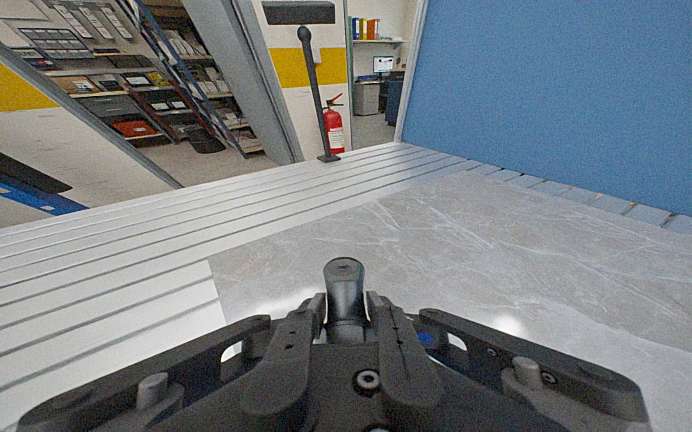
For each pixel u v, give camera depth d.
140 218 0.405
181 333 0.221
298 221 0.376
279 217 0.389
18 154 0.849
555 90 0.367
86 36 2.214
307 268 0.285
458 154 0.597
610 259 0.276
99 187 1.083
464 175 0.498
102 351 0.210
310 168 0.575
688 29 0.250
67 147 0.904
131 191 1.175
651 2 0.256
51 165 0.924
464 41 0.421
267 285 0.265
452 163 0.562
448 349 0.079
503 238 0.317
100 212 0.430
